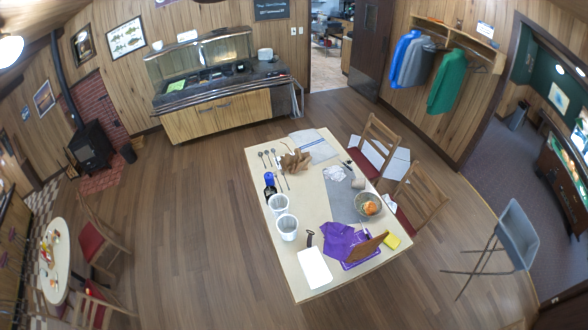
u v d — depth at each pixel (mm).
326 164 1466
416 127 2878
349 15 6313
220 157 2602
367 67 3335
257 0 2351
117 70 2088
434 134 2575
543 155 1843
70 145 1731
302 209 1206
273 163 1478
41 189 1812
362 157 1928
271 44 2925
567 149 1766
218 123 2689
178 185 2260
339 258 980
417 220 1898
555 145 1684
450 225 1807
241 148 2722
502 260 1347
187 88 2211
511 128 3144
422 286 1404
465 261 1484
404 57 1980
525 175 2183
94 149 2044
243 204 2094
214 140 2857
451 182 2227
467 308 1118
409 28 2006
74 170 2138
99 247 1151
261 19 2577
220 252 1705
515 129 3217
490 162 2454
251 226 1913
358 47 3346
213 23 2363
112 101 2330
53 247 671
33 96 962
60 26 768
